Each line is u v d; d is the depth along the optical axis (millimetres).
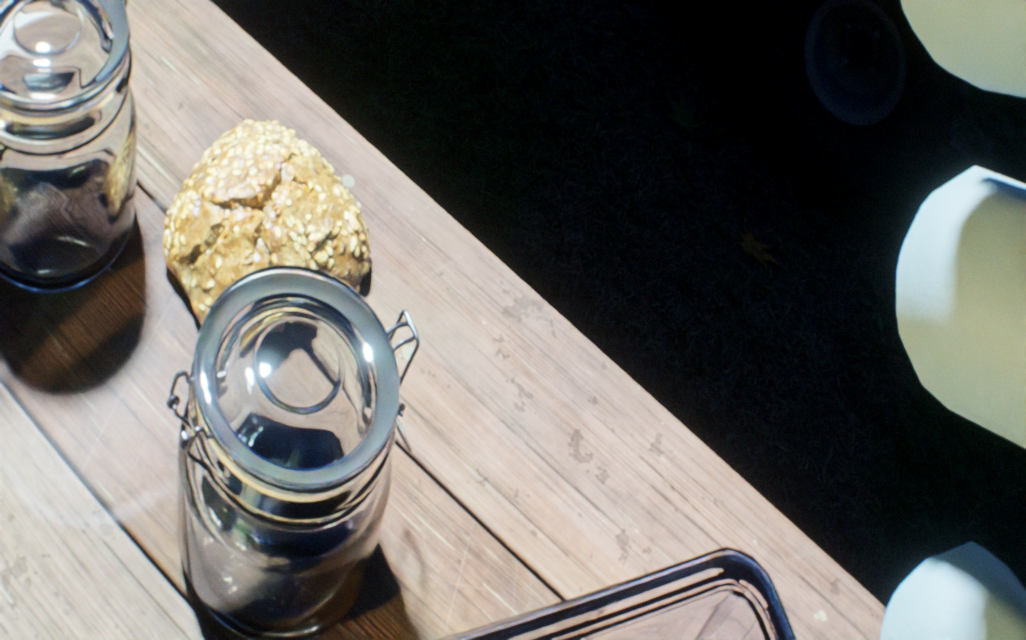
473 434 571
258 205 557
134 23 656
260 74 666
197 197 554
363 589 503
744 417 1857
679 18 2469
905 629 121
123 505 484
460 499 548
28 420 489
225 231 543
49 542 460
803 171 2294
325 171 595
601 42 2308
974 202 116
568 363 618
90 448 493
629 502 578
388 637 493
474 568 528
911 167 2144
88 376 513
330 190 589
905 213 2341
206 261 544
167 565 476
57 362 511
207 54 661
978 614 115
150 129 613
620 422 606
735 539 587
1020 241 110
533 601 528
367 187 642
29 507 465
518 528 548
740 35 2476
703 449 615
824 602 582
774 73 2234
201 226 548
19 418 487
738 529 591
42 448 483
